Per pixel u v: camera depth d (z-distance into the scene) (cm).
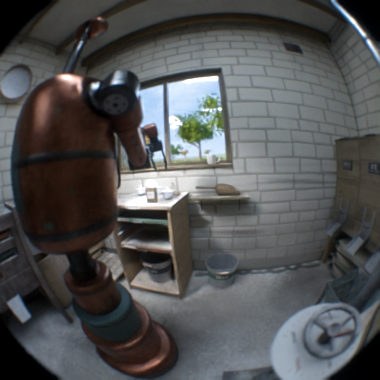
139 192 135.5
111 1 42.9
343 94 92.5
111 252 180.6
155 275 124.1
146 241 127.1
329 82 95.0
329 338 8.3
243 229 142.0
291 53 99.5
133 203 109.3
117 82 26.0
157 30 108.9
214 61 120.7
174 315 94.4
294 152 121.5
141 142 50.1
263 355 44.5
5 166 60.4
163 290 117.1
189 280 140.7
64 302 73.4
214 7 79.0
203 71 128.0
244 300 104.8
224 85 123.9
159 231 148.4
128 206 104.4
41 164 20.7
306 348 9.1
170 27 106.5
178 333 75.4
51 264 77.3
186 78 135.8
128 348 32.8
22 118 16.9
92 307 34.6
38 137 19.5
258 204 135.9
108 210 37.7
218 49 116.9
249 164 132.3
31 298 56.7
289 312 76.4
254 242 142.0
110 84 25.5
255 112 123.4
